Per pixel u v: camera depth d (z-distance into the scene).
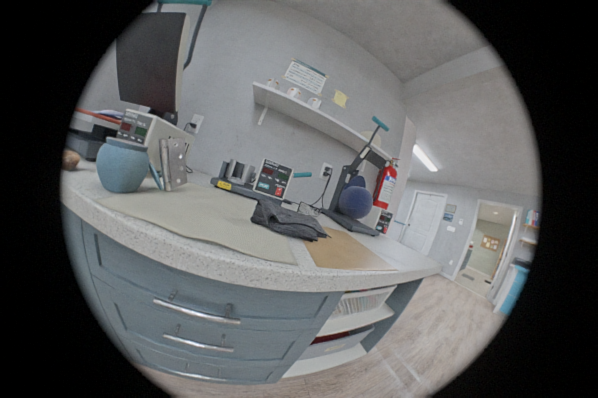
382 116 1.005
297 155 0.843
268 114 0.755
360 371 0.395
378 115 0.991
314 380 0.342
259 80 0.702
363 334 0.462
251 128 0.740
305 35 0.717
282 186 0.530
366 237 0.535
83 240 0.077
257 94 0.625
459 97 0.759
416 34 0.506
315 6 0.584
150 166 0.188
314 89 0.808
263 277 0.156
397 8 0.389
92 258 0.084
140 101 0.310
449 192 2.615
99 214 0.077
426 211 3.199
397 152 1.106
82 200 0.063
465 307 0.920
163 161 0.203
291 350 0.238
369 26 0.631
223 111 0.675
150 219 0.124
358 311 0.428
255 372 0.224
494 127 0.680
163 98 0.332
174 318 0.147
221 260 0.138
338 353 0.449
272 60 0.697
